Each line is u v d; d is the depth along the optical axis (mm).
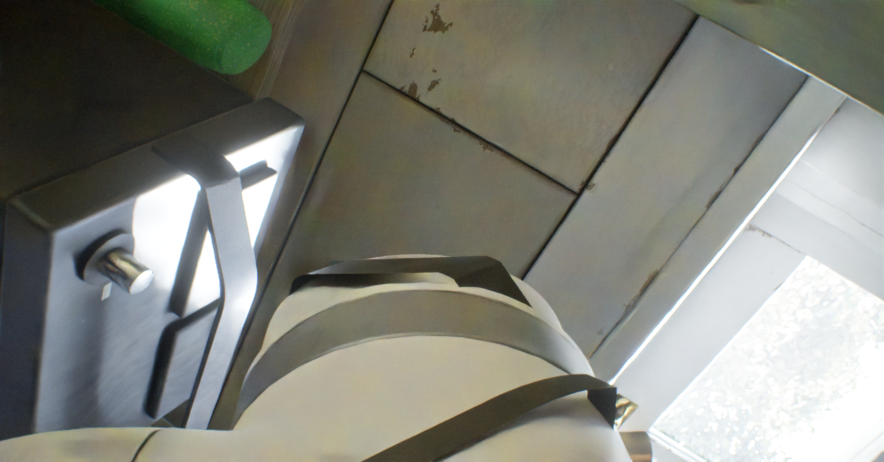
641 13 607
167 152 408
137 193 388
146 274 389
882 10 443
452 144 722
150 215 408
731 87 590
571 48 641
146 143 419
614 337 663
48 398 439
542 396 137
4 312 401
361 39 722
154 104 449
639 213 659
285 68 770
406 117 732
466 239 752
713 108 602
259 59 642
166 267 456
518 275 742
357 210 795
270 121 466
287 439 129
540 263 717
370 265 209
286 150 483
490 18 661
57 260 367
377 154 760
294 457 123
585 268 700
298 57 759
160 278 459
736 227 585
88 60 462
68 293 391
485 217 735
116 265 386
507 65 671
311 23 739
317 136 783
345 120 761
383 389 140
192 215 443
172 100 458
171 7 542
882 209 589
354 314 169
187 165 405
